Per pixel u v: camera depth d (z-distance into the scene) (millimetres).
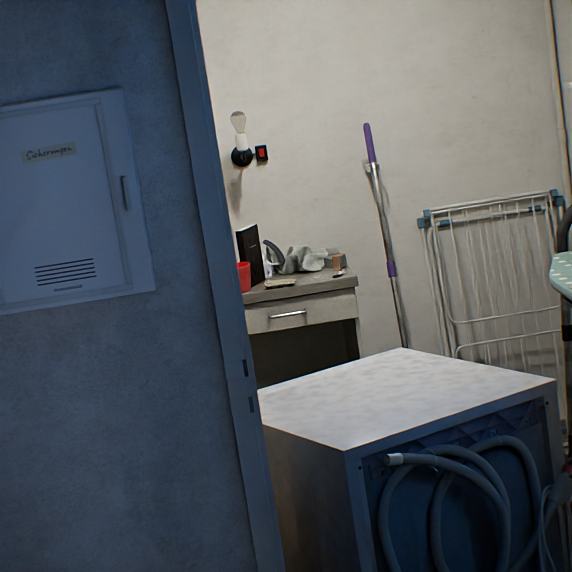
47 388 2933
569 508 3272
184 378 2953
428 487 3067
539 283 5463
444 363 3527
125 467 2978
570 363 5050
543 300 5477
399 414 3139
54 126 2747
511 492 3193
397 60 5263
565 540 3290
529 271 5451
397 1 5223
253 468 2985
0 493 2965
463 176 5363
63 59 2815
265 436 3235
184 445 2980
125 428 2962
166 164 2870
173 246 2901
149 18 2815
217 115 5244
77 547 3001
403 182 5348
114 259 2804
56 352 2921
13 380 2924
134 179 2778
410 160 5335
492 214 5380
